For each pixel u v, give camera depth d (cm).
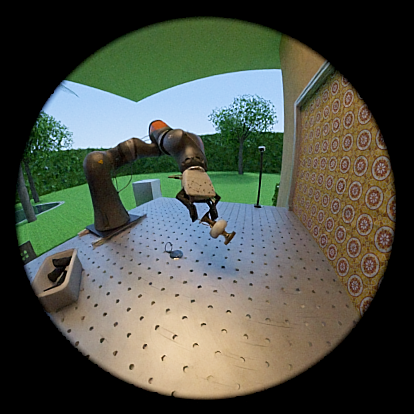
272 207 92.4
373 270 15.5
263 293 29.3
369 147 18.4
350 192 27.8
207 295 30.4
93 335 16.2
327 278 28.7
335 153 34.6
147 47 86.7
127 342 17.1
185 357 16.0
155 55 103.2
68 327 15.5
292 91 83.2
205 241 55.0
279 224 66.2
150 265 40.9
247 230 62.4
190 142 40.0
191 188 34.4
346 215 29.3
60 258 27.8
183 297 29.8
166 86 184.5
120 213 65.2
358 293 17.8
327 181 41.4
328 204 40.4
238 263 41.4
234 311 25.5
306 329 17.7
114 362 12.6
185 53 107.3
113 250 47.3
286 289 29.1
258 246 49.5
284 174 134.2
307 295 25.7
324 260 36.1
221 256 45.4
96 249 46.8
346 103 22.8
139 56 98.4
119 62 98.4
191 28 68.5
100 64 89.1
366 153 19.8
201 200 39.1
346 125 25.8
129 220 71.1
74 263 29.2
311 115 48.9
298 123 65.2
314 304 22.6
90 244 49.8
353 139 24.0
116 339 17.1
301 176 69.8
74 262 29.4
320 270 32.4
